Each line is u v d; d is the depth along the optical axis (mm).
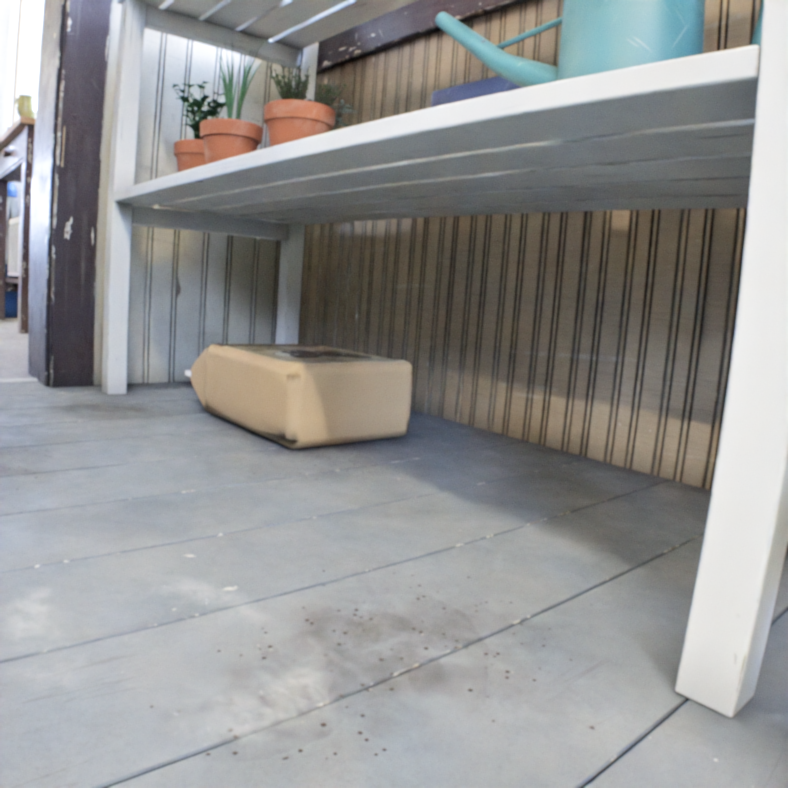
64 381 1309
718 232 860
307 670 399
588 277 1025
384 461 930
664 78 384
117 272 1238
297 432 939
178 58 1366
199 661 398
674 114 430
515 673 412
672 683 404
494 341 1181
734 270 846
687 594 542
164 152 1385
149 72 1331
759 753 333
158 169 1383
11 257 2781
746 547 358
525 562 600
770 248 343
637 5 475
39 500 651
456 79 1223
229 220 1382
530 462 983
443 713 365
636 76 399
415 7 1274
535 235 1101
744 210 831
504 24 1128
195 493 724
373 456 954
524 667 420
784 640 463
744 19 809
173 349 1479
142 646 407
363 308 1467
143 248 1391
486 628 471
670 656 438
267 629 446
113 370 1263
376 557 590
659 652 444
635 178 665
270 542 604
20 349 1868
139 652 399
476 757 328
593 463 1001
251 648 420
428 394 1318
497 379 1182
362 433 1016
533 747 338
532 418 1121
